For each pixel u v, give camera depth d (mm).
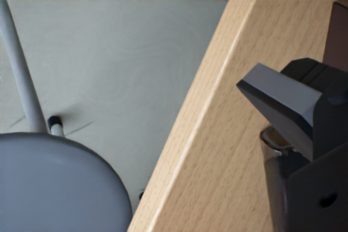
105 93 1273
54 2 1149
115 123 1314
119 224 834
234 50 408
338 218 75
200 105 423
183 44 1297
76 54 1211
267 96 128
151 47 1270
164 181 441
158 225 447
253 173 462
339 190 78
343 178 79
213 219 466
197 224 462
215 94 417
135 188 1409
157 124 1358
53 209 782
